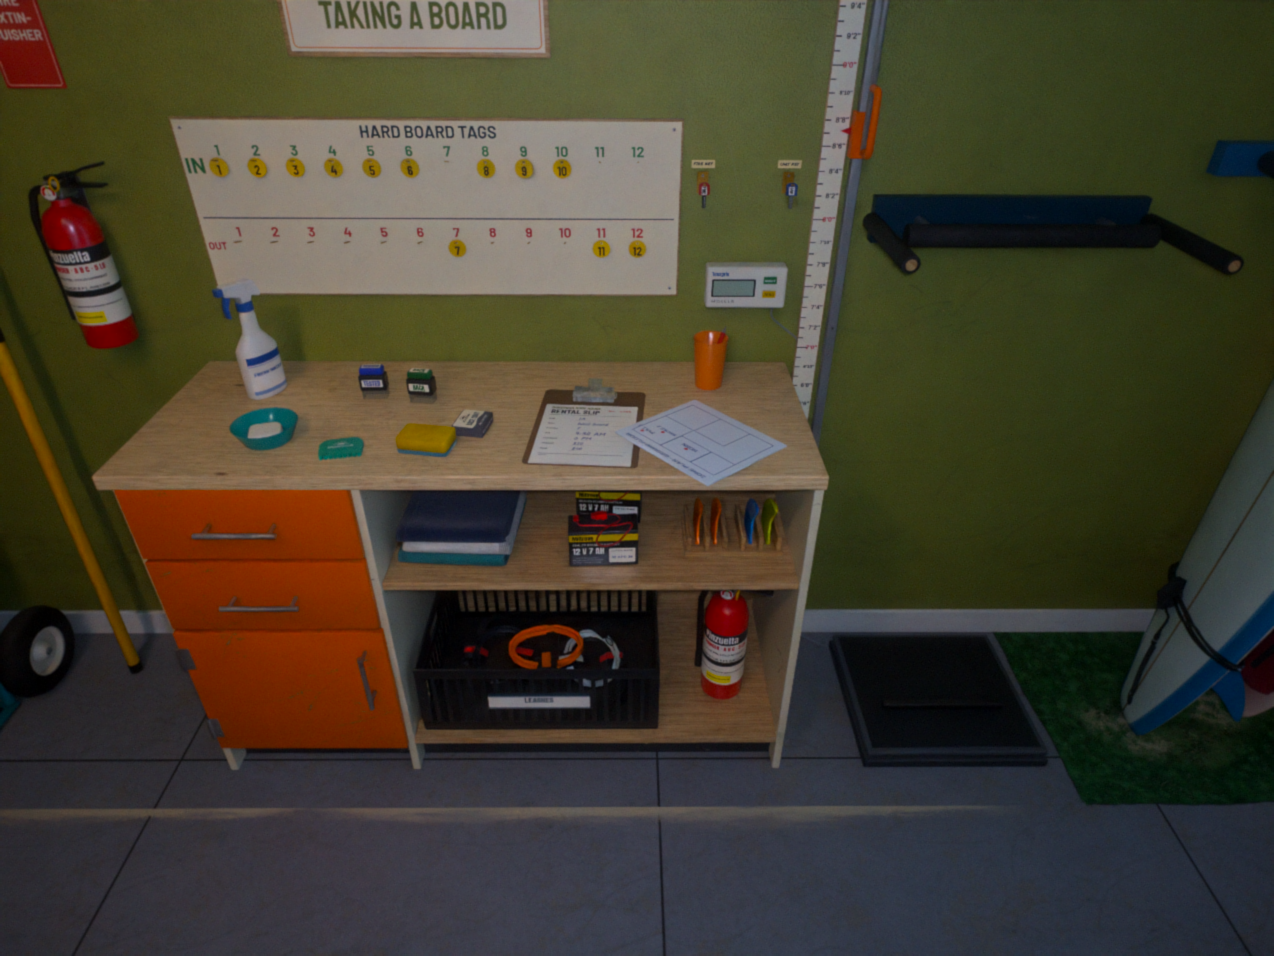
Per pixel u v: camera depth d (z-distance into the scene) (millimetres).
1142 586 2379
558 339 1932
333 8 1543
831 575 2345
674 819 1920
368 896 1760
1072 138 1692
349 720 1901
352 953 1659
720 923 1715
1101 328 1928
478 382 1860
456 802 1955
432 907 1740
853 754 2080
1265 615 1709
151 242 1795
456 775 2019
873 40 1558
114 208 1754
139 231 1782
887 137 1688
